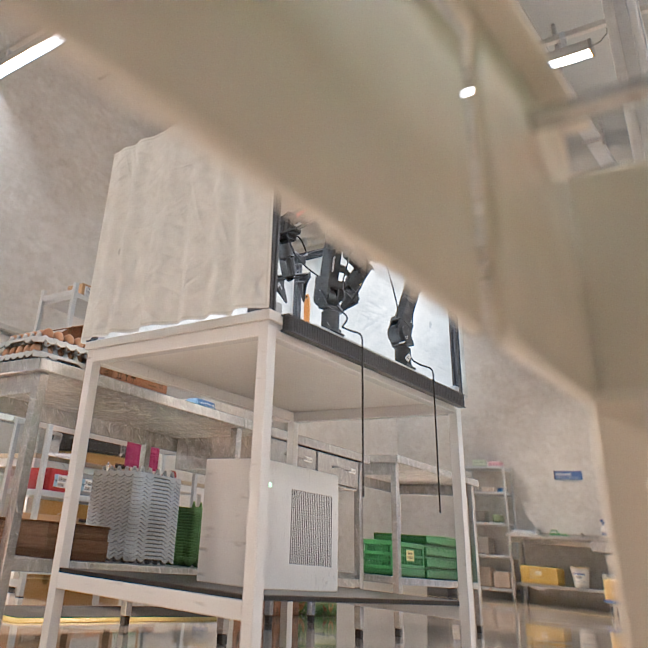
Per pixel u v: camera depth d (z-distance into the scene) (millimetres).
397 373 2341
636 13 5870
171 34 266
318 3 372
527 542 11955
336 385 2621
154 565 2786
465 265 454
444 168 465
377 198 374
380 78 415
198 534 3073
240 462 2177
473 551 4948
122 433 3488
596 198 673
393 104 421
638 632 479
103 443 7203
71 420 3272
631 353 603
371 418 2928
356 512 3913
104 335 2387
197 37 279
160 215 2406
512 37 604
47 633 2068
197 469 3596
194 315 2124
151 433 3624
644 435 521
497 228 486
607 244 651
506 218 506
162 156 2552
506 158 541
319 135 340
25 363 2530
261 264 2017
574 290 614
